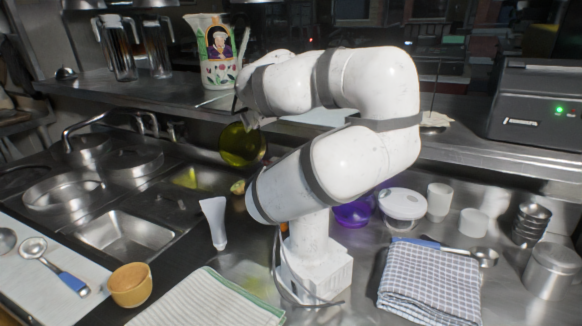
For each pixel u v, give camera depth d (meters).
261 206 0.451
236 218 0.887
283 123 0.816
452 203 0.884
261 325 0.568
